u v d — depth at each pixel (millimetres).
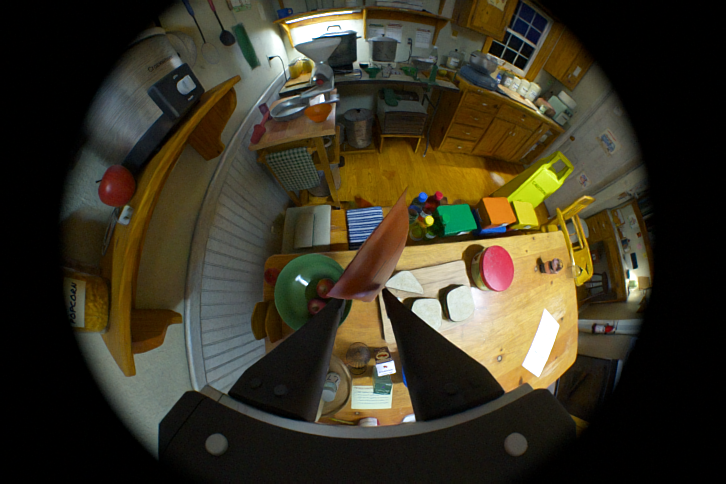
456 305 420
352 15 561
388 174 1544
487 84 709
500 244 520
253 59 422
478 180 1505
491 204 694
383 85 1279
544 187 695
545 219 1312
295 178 816
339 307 100
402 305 96
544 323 382
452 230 759
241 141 588
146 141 94
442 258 519
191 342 276
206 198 421
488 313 441
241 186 642
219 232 503
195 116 148
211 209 453
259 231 800
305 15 464
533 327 389
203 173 408
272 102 820
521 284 459
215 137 338
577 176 770
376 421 328
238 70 425
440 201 1426
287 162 689
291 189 909
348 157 1642
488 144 1326
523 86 749
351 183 1523
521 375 324
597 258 754
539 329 379
